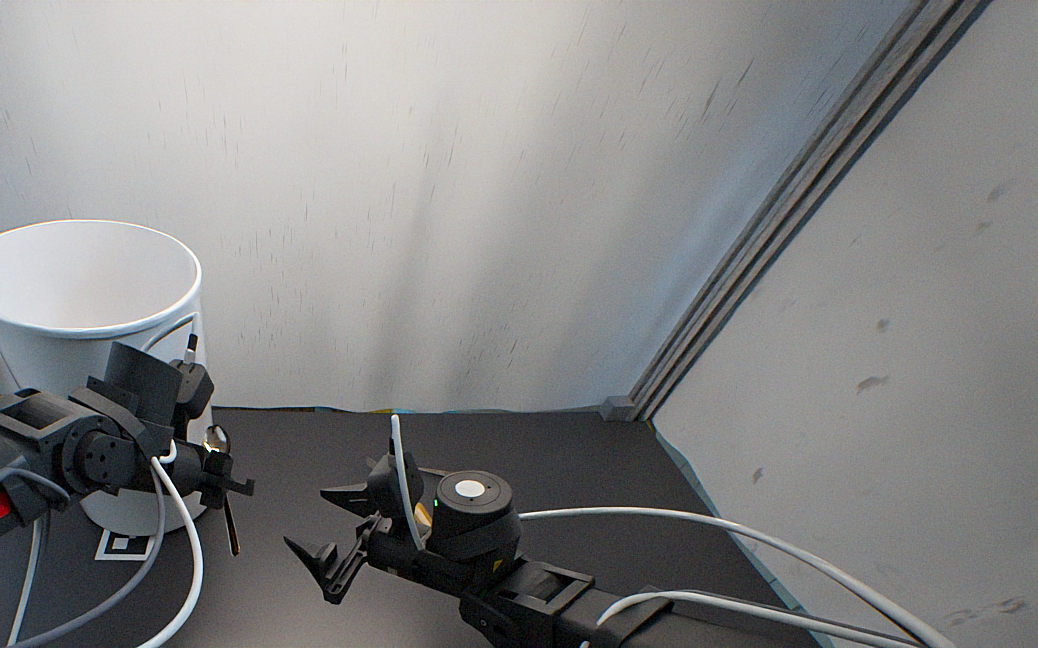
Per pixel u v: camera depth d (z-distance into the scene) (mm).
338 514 912
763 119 797
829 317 809
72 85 746
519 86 744
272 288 920
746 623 792
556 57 726
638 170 819
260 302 937
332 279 916
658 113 778
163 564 831
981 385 660
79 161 800
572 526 906
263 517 903
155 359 417
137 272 787
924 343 704
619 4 705
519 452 1028
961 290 686
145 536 867
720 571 851
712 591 826
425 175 804
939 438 686
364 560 506
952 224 707
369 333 974
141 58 726
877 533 734
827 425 785
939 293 703
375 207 832
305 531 884
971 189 700
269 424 1070
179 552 847
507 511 410
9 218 865
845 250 796
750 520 875
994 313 657
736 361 923
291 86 737
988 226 679
